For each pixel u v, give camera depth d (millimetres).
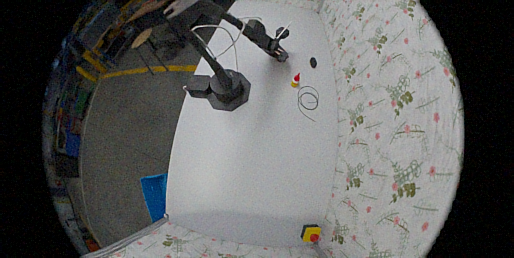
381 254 109
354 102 436
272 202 500
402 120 191
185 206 495
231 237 468
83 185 1129
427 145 97
